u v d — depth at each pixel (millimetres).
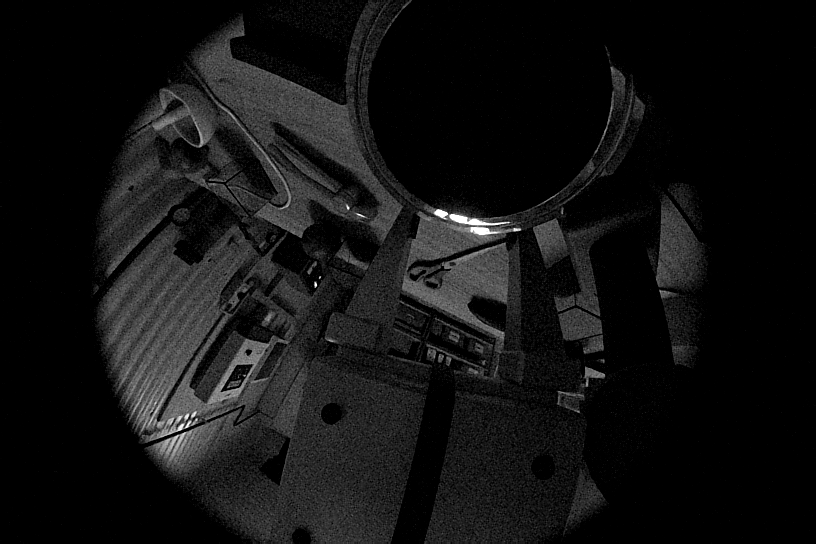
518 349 60
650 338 67
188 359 760
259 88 165
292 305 1879
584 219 109
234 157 286
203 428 1008
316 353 2473
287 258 1183
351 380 53
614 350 81
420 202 81
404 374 64
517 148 142
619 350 78
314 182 227
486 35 87
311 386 54
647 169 100
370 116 58
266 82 158
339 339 69
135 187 329
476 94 121
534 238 77
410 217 93
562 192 53
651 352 64
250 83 161
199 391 776
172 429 712
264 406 2013
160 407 614
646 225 84
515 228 72
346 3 75
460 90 123
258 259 1026
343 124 182
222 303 869
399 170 77
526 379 53
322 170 238
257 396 1876
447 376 57
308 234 318
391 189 81
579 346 333
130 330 425
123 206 313
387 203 258
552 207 60
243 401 1585
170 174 332
